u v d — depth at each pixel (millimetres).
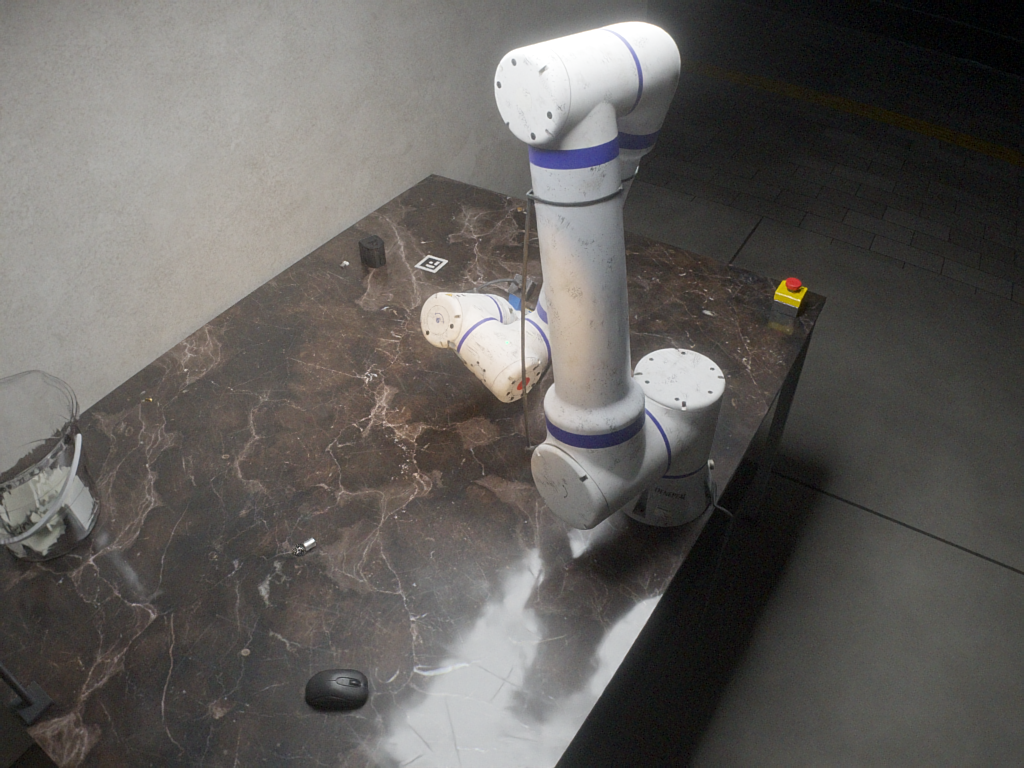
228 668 1220
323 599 1327
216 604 1314
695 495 1423
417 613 1307
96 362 1791
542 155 962
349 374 1777
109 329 1794
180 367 1804
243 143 1953
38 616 1277
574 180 963
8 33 1296
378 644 1261
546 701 1182
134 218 1745
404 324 1915
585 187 968
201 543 1415
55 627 1262
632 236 2219
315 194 2264
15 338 1568
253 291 2037
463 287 2031
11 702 1130
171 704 1165
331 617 1299
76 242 1628
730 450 1584
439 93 2594
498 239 2210
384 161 2482
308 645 1257
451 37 2531
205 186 1899
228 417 1673
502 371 1348
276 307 1979
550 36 3075
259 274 2184
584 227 997
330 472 1552
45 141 1466
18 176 1441
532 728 1147
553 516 1464
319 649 1252
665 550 1399
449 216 2314
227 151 1917
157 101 1675
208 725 1141
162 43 1622
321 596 1331
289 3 1893
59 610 1289
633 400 1177
